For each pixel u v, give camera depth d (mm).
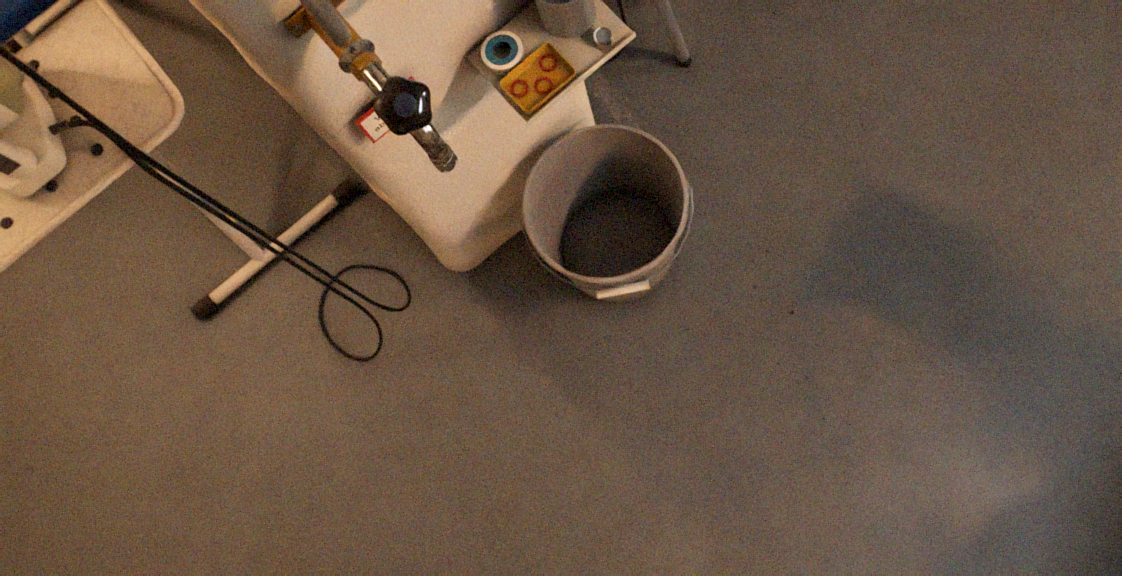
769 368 1691
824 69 1811
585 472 1686
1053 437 1607
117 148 977
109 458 1798
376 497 1720
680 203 1574
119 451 1799
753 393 1684
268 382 1796
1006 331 1657
